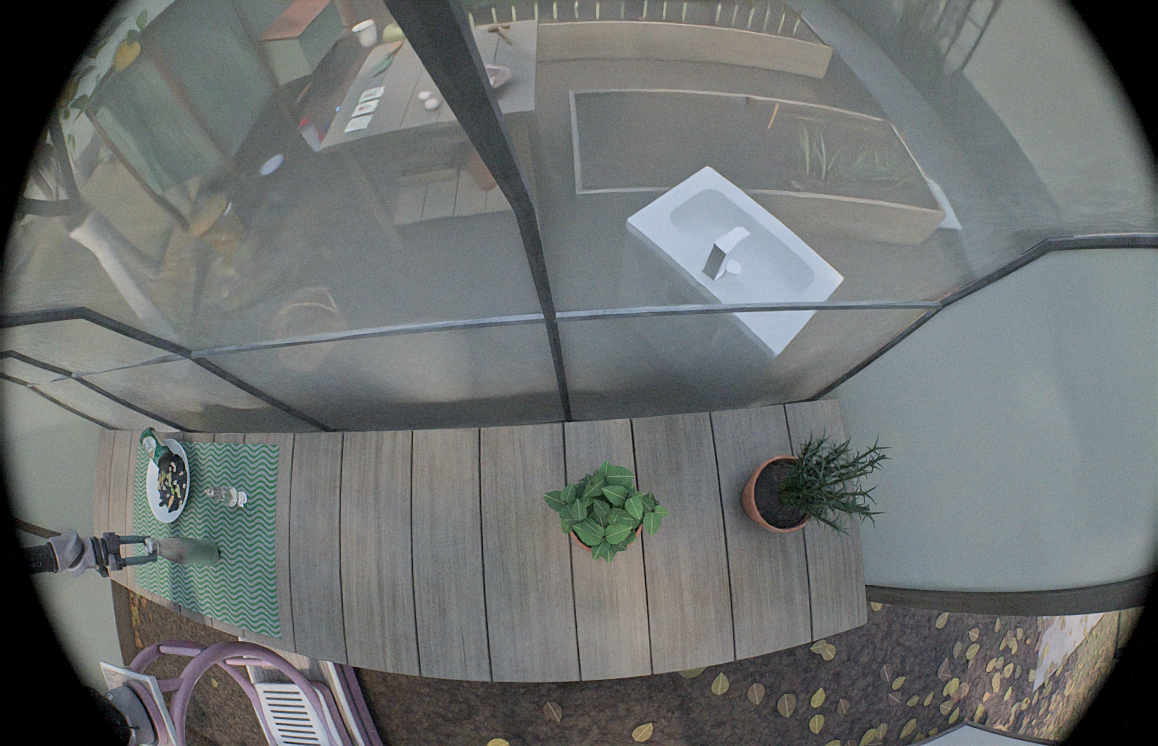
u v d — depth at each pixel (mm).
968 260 587
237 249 368
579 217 485
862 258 567
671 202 451
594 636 780
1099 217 229
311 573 801
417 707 1250
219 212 256
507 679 740
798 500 676
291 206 302
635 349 959
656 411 1442
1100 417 362
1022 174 206
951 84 136
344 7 104
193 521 814
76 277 218
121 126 90
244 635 722
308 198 297
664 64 177
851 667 1293
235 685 1168
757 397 1396
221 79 109
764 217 468
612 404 1351
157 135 117
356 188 309
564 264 611
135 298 432
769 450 921
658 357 1004
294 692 1009
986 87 123
